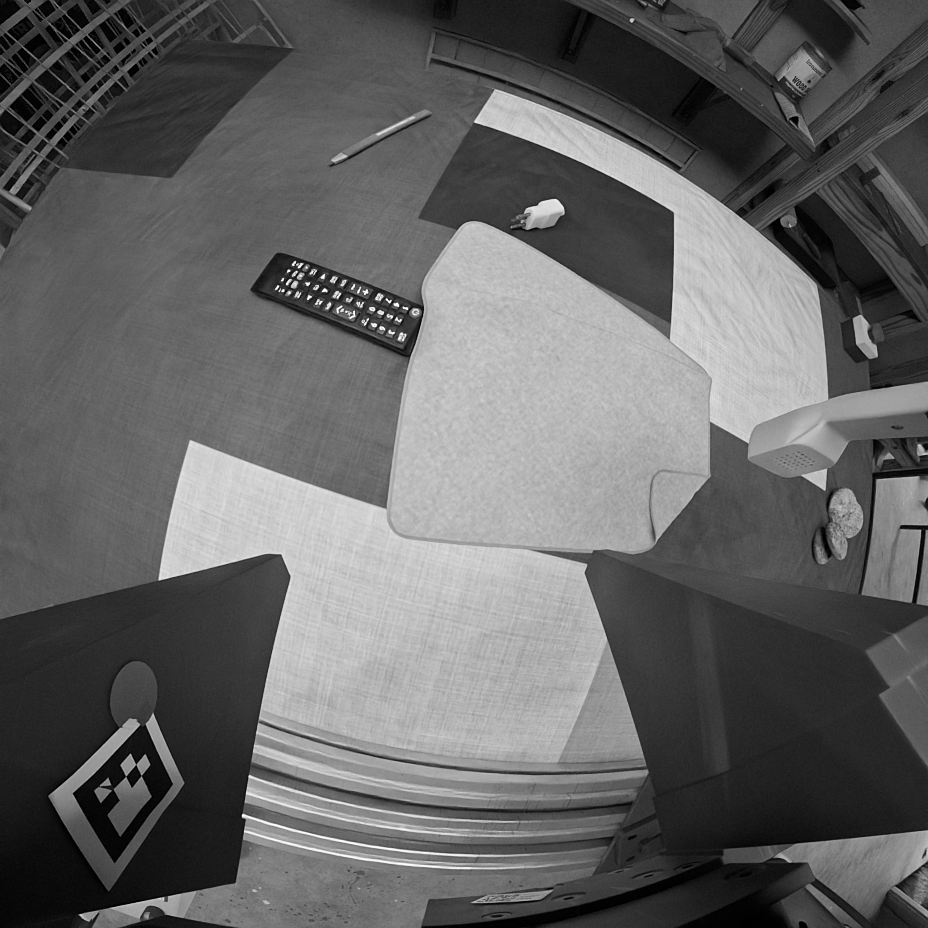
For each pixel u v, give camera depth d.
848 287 1.027
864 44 0.412
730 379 0.427
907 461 1.542
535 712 0.338
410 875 0.989
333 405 0.328
